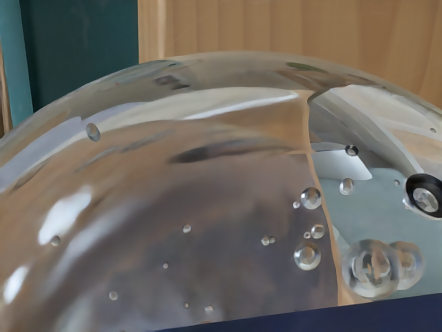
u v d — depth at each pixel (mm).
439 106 329
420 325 51
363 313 54
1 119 945
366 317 53
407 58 316
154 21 288
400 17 307
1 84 802
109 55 807
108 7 786
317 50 305
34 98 792
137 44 810
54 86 807
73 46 794
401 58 315
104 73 814
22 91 779
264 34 296
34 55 785
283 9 294
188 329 55
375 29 307
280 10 294
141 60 308
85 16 784
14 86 775
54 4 772
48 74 800
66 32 786
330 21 301
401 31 310
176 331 55
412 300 54
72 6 777
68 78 807
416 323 51
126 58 813
